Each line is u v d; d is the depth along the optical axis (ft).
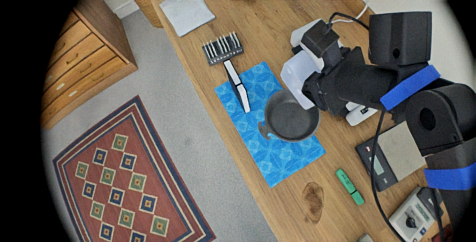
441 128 0.527
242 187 4.221
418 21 0.590
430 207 1.611
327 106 1.136
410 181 1.829
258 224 4.019
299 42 2.066
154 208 4.094
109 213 4.050
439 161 0.545
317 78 1.011
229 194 4.185
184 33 2.298
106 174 4.287
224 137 1.969
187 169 4.332
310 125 1.938
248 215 4.068
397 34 0.635
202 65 2.192
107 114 4.694
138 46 5.241
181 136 4.534
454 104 0.499
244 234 3.967
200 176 4.289
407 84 0.662
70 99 4.360
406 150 1.809
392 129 1.867
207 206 4.121
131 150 4.440
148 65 5.062
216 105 2.061
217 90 2.104
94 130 4.579
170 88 4.867
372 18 0.707
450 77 1.712
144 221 4.017
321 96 1.069
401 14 0.591
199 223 4.016
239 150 1.932
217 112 2.040
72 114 4.721
